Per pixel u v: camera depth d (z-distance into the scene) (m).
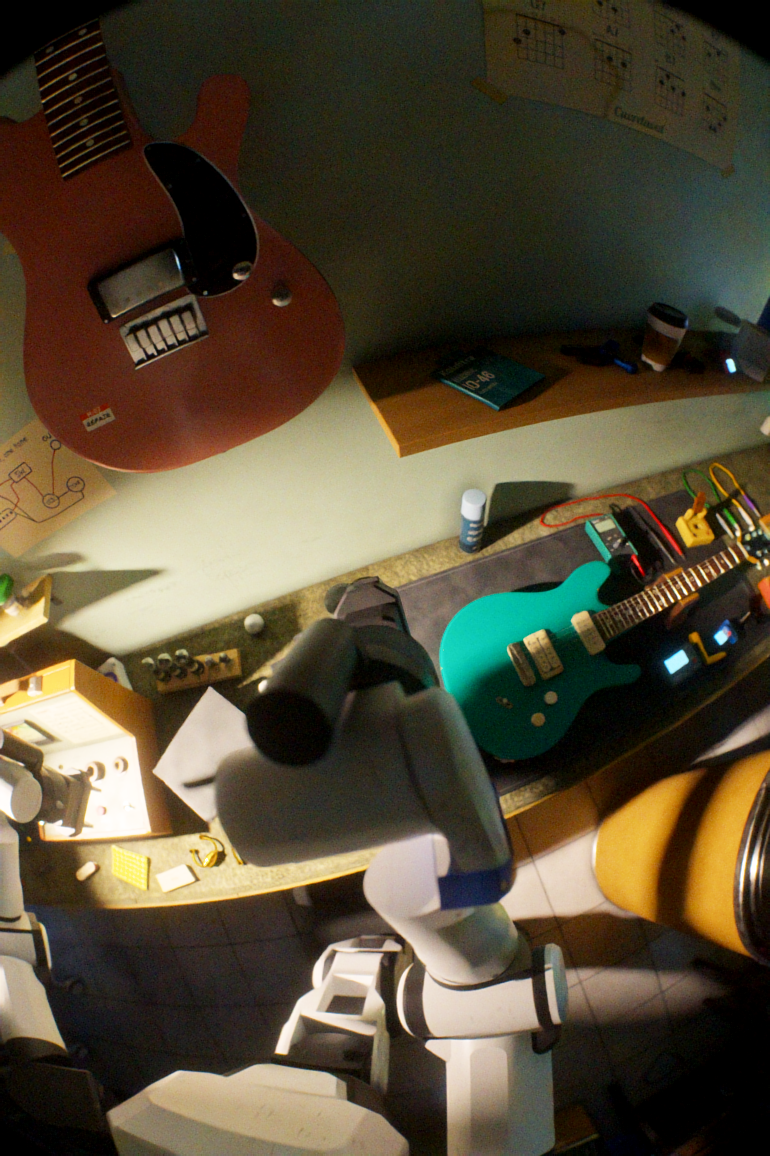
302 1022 0.459
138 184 0.156
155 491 0.580
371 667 0.231
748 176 0.240
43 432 0.400
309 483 0.699
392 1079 0.854
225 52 0.098
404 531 0.912
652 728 0.742
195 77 0.117
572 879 1.239
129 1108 0.090
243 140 0.213
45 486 0.467
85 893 0.628
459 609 0.897
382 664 0.232
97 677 0.653
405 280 0.435
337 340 0.361
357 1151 0.106
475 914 0.198
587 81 0.163
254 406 0.393
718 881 0.551
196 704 0.843
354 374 0.532
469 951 0.200
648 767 1.397
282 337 0.338
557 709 0.724
